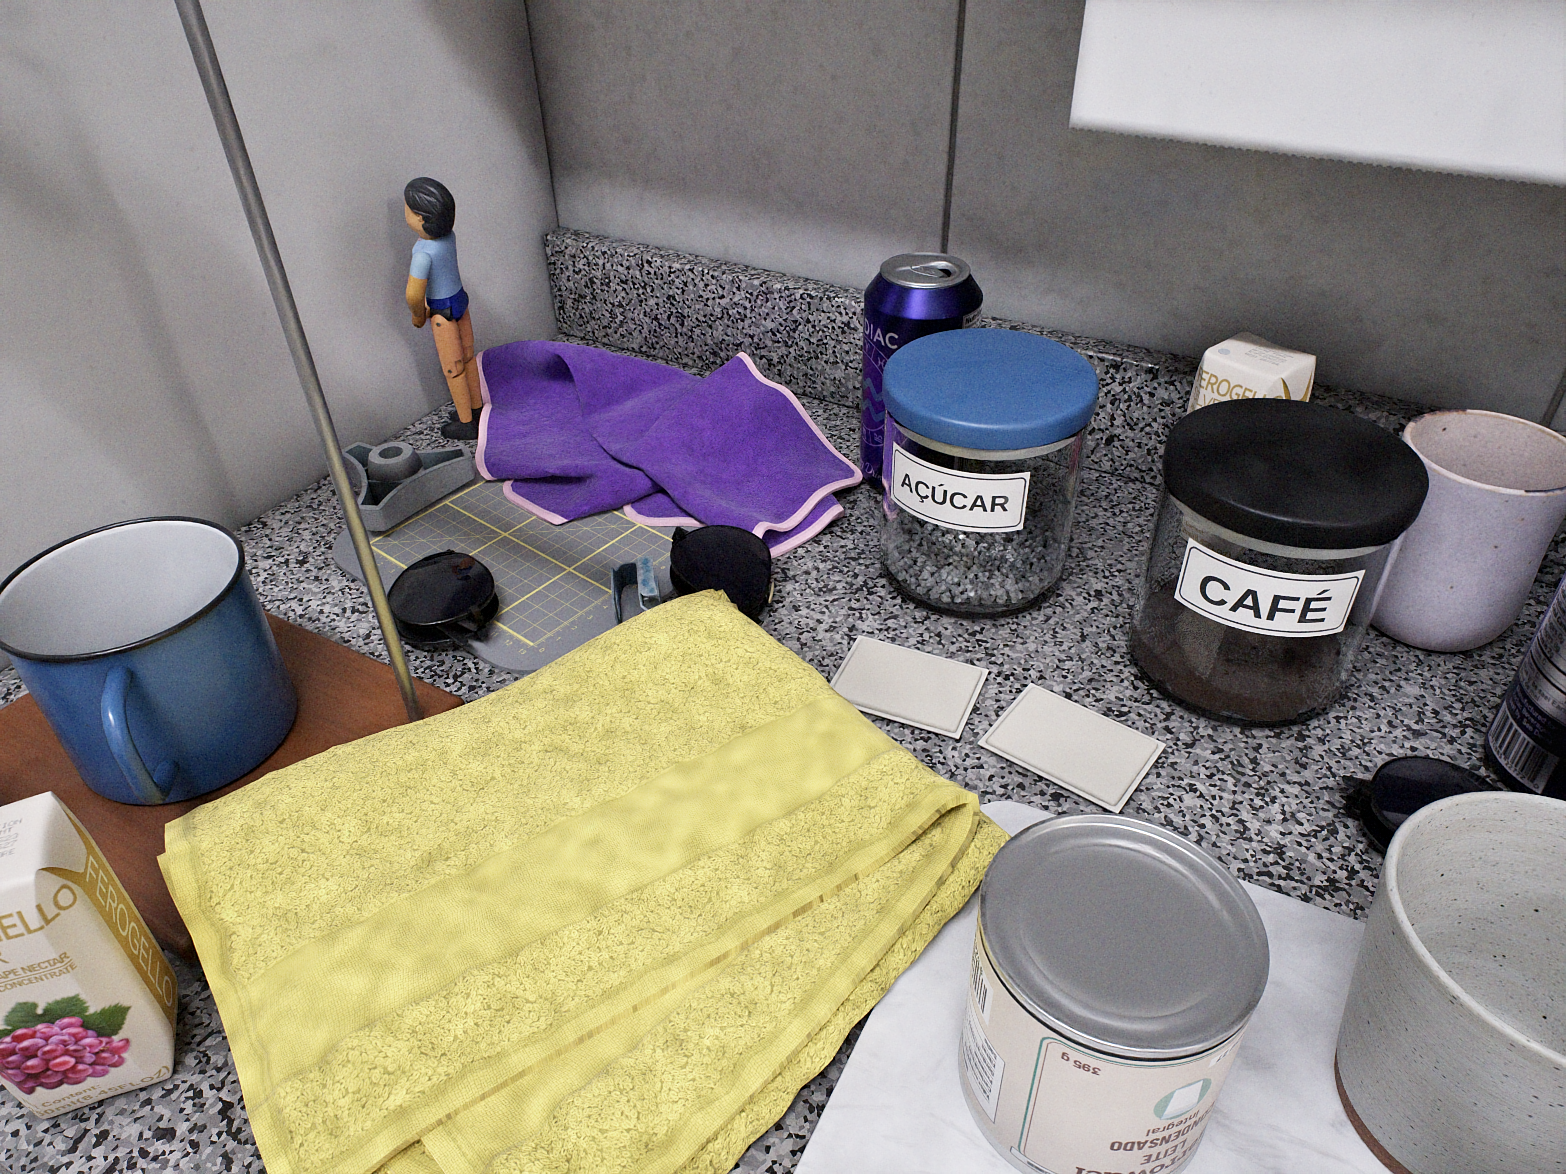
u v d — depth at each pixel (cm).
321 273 60.6
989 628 52.5
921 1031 35.4
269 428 60.6
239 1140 34.4
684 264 69.8
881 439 59.1
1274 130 40.7
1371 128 39.2
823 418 68.4
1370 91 38.6
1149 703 48.3
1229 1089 33.8
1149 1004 27.8
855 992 35.6
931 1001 36.2
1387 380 54.7
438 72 63.4
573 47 67.7
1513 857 31.7
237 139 32.1
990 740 46.3
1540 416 52.2
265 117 55.2
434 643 51.0
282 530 60.1
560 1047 33.8
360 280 62.9
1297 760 45.6
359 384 65.0
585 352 67.5
